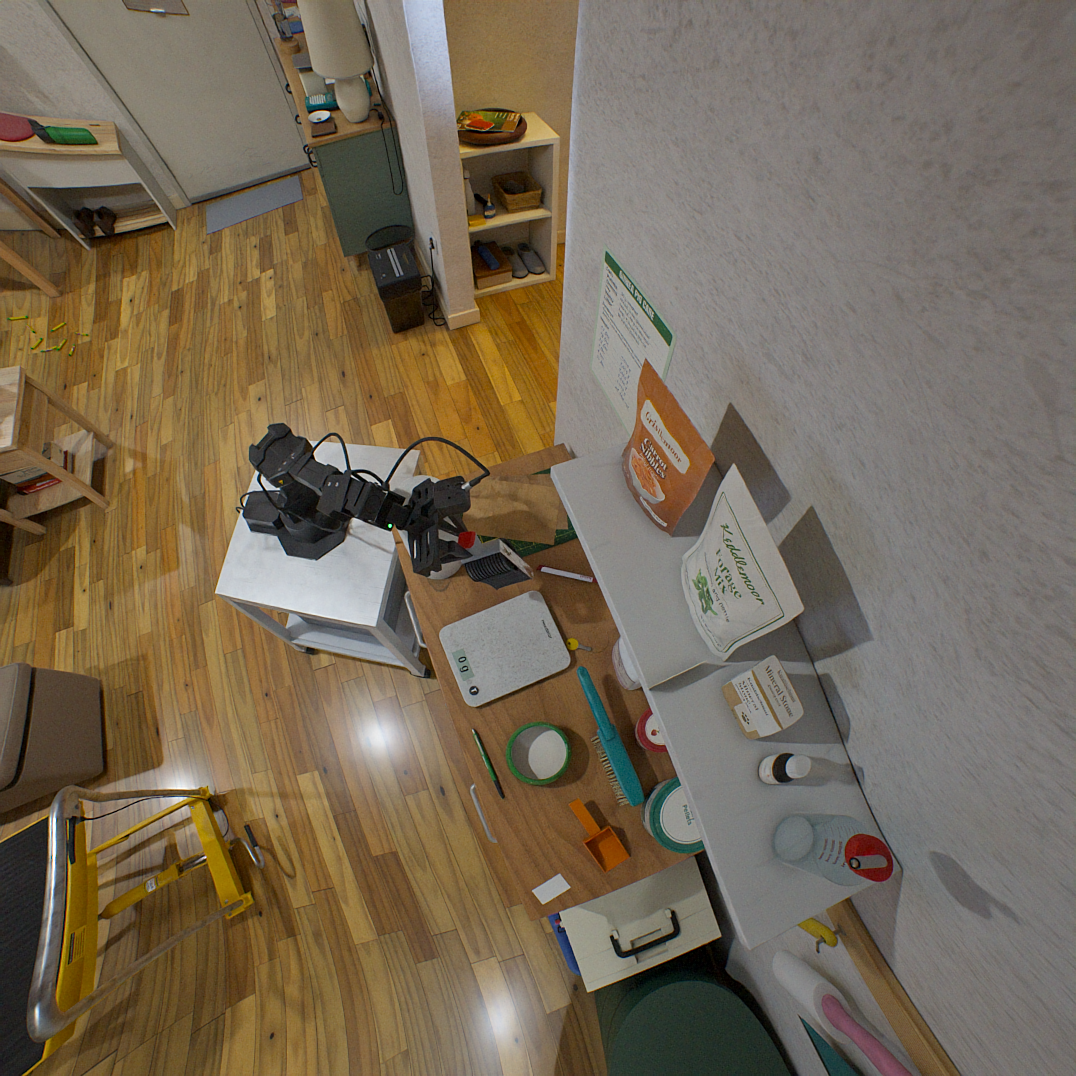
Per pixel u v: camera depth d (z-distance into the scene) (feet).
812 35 1.007
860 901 1.851
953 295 0.887
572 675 3.539
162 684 6.136
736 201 1.359
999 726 1.080
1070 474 0.825
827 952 2.264
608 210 2.168
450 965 4.864
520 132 5.856
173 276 9.512
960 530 1.027
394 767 5.811
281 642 6.383
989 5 0.809
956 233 0.860
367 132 6.561
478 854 5.412
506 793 3.249
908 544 1.210
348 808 5.609
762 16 1.093
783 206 1.194
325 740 5.922
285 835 5.444
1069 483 0.829
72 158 8.909
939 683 1.204
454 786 5.727
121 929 5.020
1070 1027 1.303
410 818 5.578
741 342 1.697
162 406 7.989
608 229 2.259
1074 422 0.802
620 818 3.162
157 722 5.932
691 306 1.909
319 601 4.234
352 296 8.716
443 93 4.705
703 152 1.387
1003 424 0.878
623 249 2.218
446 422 7.552
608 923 3.623
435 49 4.368
